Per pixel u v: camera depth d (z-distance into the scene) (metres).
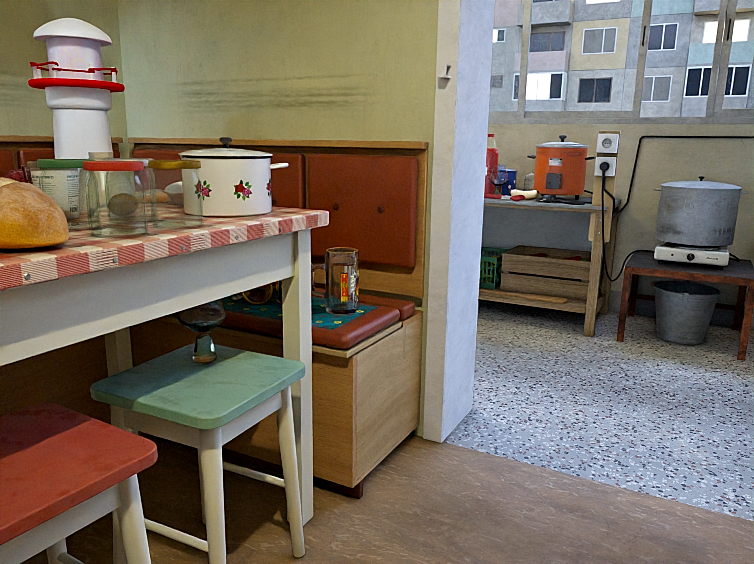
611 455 1.775
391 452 1.772
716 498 1.566
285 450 1.245
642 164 3.116
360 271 1.816
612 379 2.357
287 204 1.854
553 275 3.078
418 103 1.665
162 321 1.697
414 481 1.621
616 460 1.748
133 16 2.086
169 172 2.058
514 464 1.716
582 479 1.645
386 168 1.674
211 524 1.051
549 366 2.485
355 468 1.494
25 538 0.760
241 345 1.574
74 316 0.832
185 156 1.150
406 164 1.643
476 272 1.932
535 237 3.448
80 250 0.789
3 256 0.741
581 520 1.464
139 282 0.923
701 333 2.781
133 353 1.783
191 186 1.158
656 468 1.708
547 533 1.412
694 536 1.410
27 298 0.769
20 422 0.956
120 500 0.877
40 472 0.814
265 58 1.868
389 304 1.669
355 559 1.313
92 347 1.695
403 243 1.695
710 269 2.690
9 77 1.817
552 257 3.372
